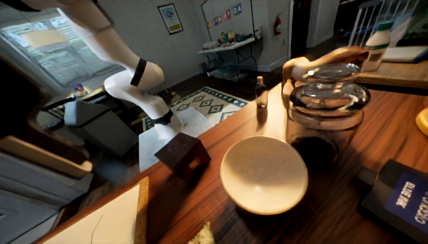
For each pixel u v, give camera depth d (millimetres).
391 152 202
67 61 2870
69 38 2774
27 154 62
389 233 140
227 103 2085
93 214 262
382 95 302
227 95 2341
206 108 2161
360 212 159
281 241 159
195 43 4144
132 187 290
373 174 172
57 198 1237
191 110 924
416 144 201
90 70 3131
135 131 2252
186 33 3892
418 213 134
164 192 263
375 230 144
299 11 3545
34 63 2642
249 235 172
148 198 262
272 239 162
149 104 592
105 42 418
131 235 209
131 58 485
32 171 1077
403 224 131
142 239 200
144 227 213
